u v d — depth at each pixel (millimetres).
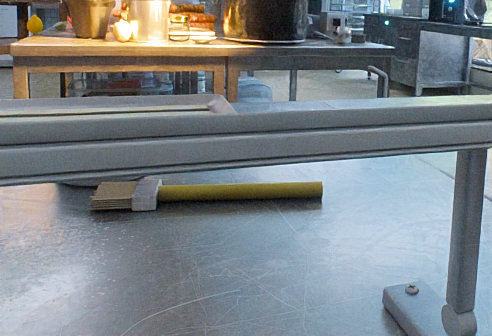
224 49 1825
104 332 267
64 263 332
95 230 380
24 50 1602
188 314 285
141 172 171
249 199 448
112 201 412
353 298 307
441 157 599
